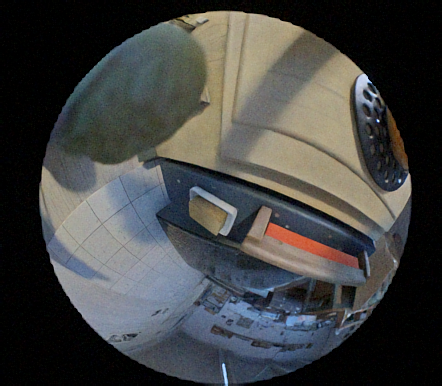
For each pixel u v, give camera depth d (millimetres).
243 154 146
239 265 357
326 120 61
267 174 160
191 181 272
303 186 135
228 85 94
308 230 161
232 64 68
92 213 155
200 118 163
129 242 317
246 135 128
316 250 132
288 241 154
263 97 86
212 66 87
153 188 378
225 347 1382
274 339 1468
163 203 453
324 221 140
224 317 2884
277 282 399
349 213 97
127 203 286
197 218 264
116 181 226
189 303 1620
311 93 52
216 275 618
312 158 96
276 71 54
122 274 271
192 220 369
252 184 222
